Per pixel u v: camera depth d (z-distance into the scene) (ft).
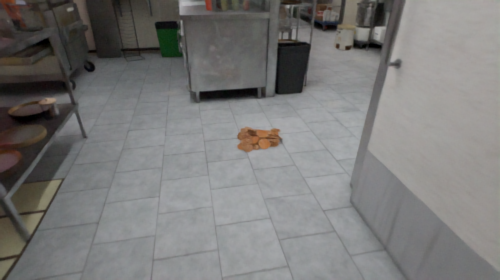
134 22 15.693
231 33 9.314
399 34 4.090
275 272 4.584
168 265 4.695
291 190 6.265
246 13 9.006
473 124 3.139
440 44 3.444
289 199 6.019
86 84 12.059
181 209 5.776
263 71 10.168
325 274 4.557
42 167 7.017
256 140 7.769
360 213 5.574
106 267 4.664
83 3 14.803
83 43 12.622
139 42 16.248
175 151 7.625
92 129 8.679
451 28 3.289
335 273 4.571
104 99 10.674
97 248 4.982
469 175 3.244
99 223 5.473
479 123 3.075
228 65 9.820
